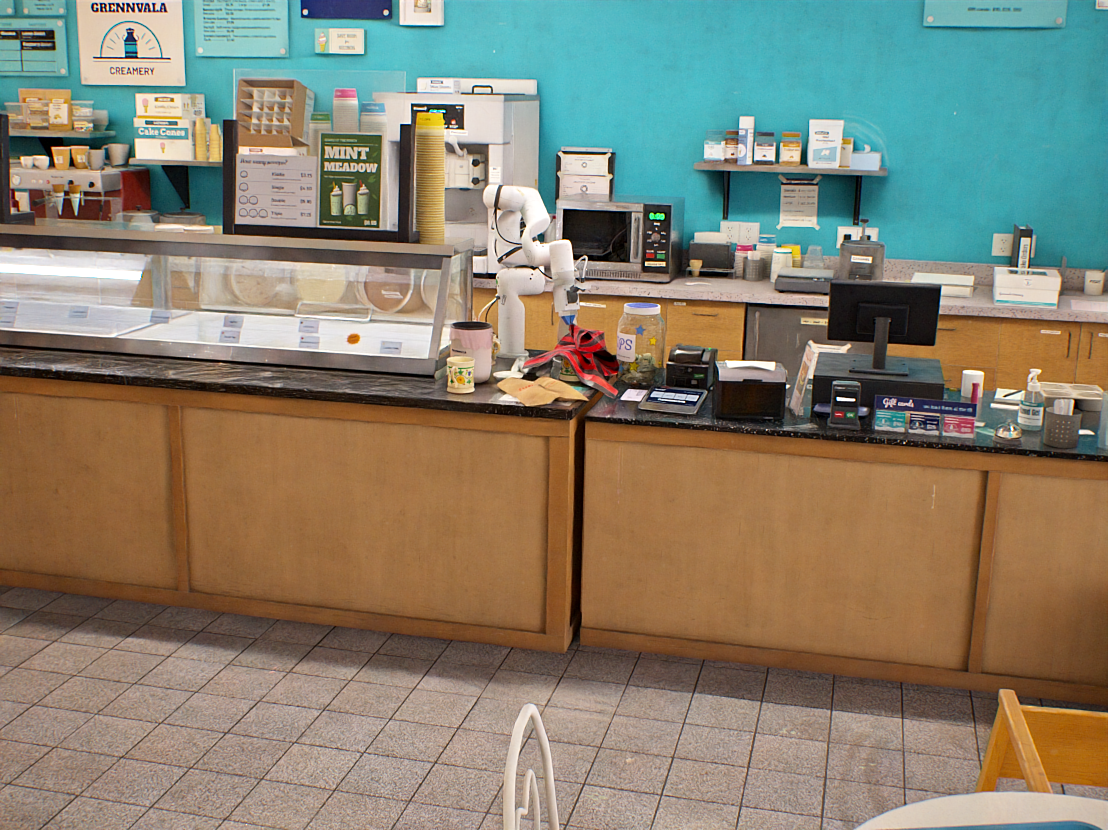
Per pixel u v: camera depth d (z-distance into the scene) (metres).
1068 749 2.337
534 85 6.304
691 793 3.421
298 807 3.318
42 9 6.881
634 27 6.212
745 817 3.313
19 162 6.685
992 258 6.068
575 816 3.304
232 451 4.390
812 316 5.709
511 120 5.921
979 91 5.917
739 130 6.039
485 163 5.996
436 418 4.167
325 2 6.512
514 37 6.357
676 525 4.164
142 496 4.514
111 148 6.731
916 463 3.920
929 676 4.061
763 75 6.123
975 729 3.796
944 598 4.013
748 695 3.981
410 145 4.414
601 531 4.229
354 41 6.509
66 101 6.936
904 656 4.085
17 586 4.702
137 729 3.697
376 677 4.053
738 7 6.080
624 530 4.209
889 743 3.702
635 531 4.201
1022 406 4.015
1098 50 5.762
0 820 3.228
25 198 7.175
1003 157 5.957
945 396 4.434
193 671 4.066
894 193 6.106
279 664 4.128
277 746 3.620
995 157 5.965
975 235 6.063
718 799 3.395
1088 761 2.336
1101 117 5.821
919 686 4.061
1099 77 5.786
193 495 4.465
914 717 3.859
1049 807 1.954
